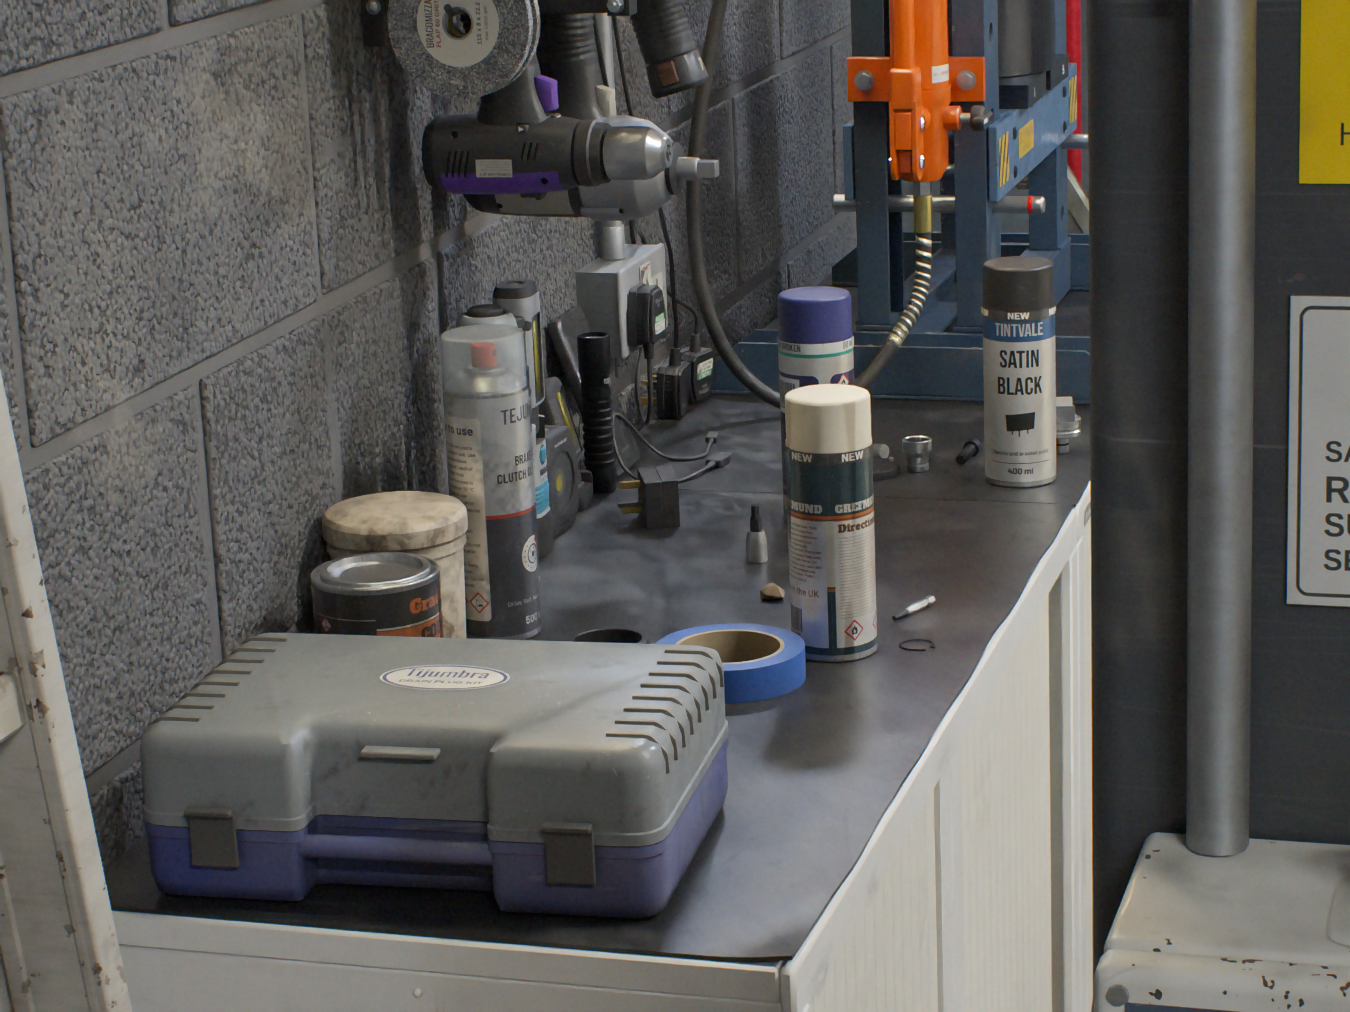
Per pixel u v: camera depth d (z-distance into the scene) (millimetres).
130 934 1874
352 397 2364
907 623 2364
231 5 2127
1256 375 955
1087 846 2909
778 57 3562
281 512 2243
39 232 1878
